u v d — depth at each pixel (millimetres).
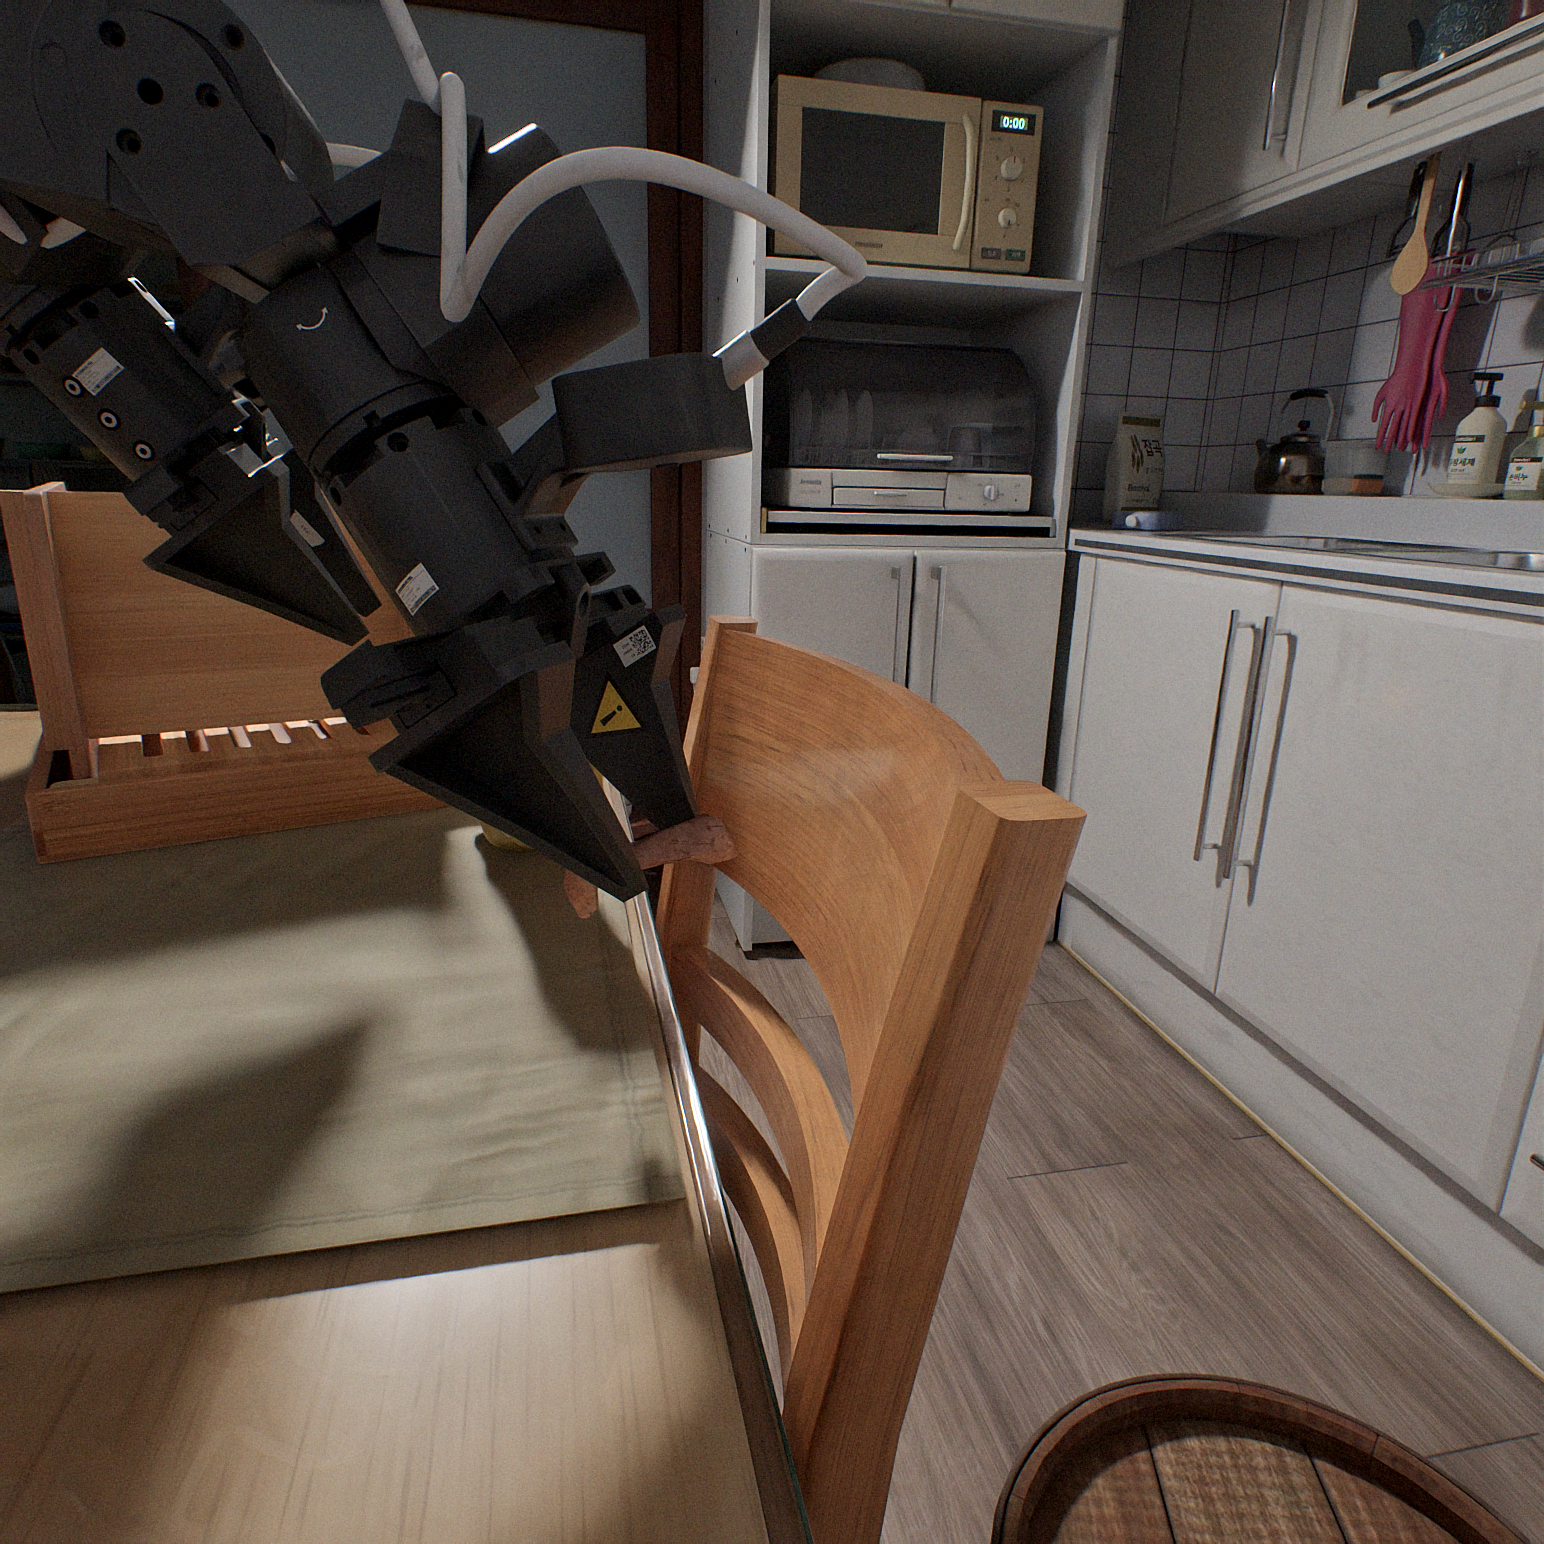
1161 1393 547
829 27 1681
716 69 1933
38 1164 284
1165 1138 1505
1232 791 1506
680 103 2099
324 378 292
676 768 355
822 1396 326
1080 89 1778
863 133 1694
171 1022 357
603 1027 361
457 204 274
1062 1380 1093
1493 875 1093
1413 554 1466
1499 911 1087
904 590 1815
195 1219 265
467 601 299
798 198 1687
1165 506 2390
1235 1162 1456
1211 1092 1624
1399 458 1917
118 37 259
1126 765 1780
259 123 271
